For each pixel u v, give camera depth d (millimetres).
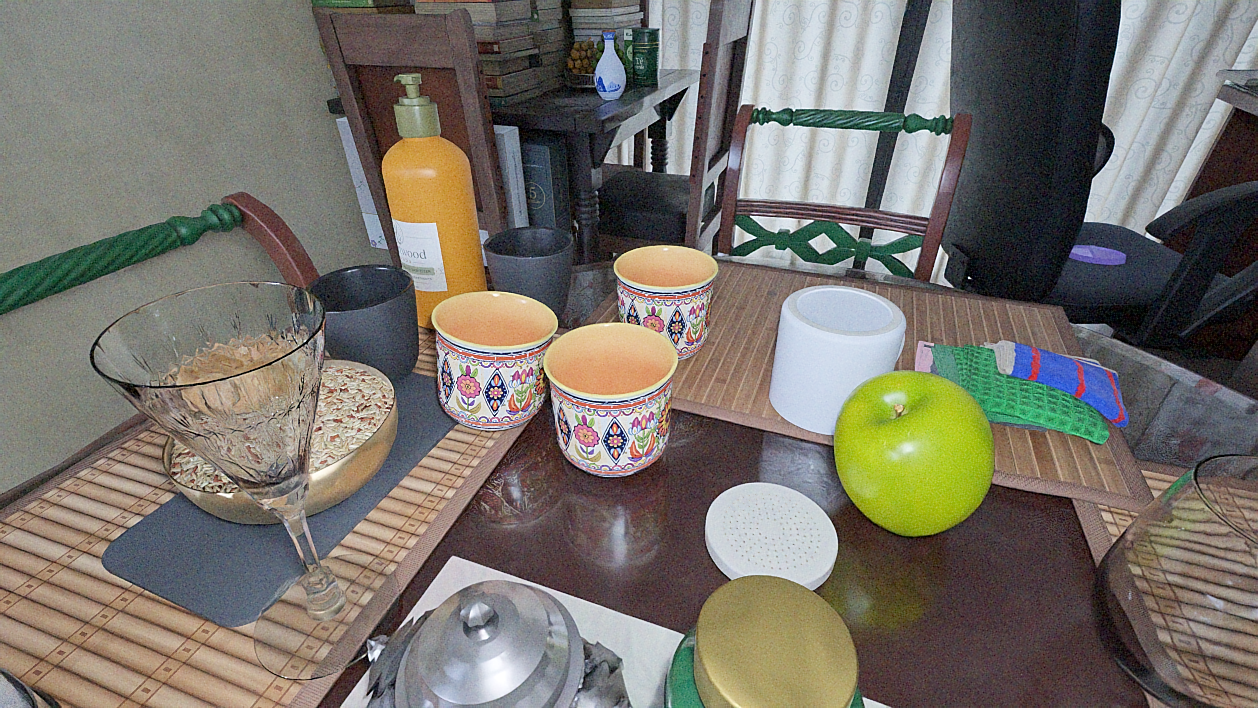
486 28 1341
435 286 562
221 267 1387
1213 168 1613
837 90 1933
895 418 336
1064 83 1035
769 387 498
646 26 1970
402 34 1164
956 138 1005
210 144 1314
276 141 1454
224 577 348
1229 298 1166
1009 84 1149
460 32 1110
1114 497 384
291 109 1475
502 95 1413
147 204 1222
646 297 486
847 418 355
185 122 1259
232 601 335
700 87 1393
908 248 1100
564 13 1707
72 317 1143
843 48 1868
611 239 1717
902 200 2098
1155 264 1361
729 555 347
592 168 1423
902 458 321
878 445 329
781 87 2020
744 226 1206
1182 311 1188
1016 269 1270
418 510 392
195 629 325
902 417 333
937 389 338
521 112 1349
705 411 473
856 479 345
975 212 1375
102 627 328
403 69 1241
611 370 452
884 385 356
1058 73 1038
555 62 1601
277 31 1407
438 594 334
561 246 597
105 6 1102
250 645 316
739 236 2411
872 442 332
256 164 1418
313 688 296
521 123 1350
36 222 1068
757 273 687
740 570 338
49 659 314
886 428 331
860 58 1915
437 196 523
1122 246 1450
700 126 1439
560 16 1576
